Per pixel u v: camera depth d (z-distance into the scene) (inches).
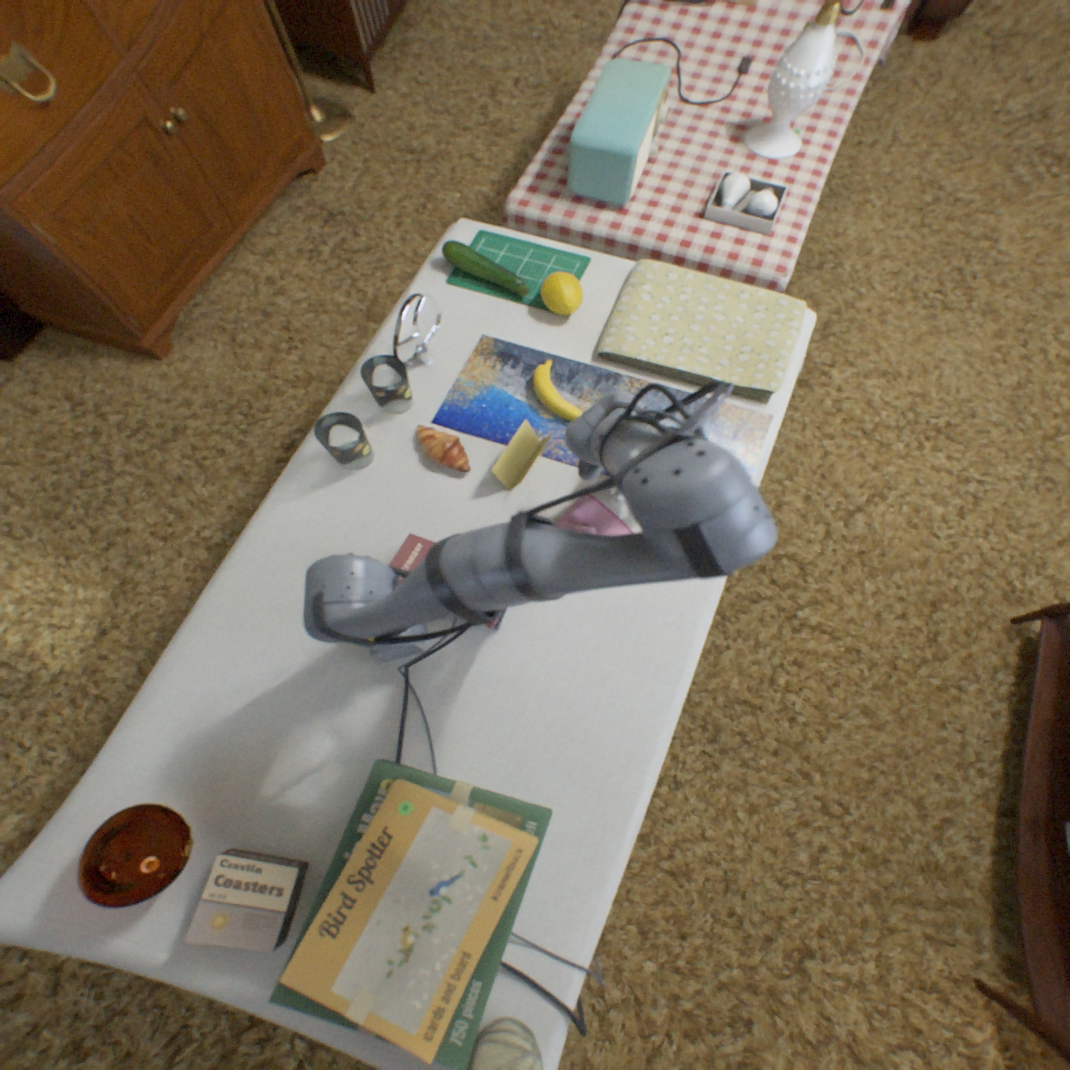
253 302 85.12
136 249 70.87
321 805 35.83
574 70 104.29
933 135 99.43
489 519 42.51
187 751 36.72
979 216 93.51
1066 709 61.48
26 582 69.96
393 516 42.46
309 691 38.15
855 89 59.43
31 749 63.80
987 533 74.77
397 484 43.35
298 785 36.19
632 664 39.11
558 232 54.15
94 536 72.16
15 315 79.07
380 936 30.37
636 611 40.35
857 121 100.68
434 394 46.08
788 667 68.09
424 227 90.57
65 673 66.56
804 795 63.53
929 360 83.70
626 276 50.49
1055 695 61.96
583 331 48.42
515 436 41.79
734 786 63.90
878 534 74.20
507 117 99.89
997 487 76.78
